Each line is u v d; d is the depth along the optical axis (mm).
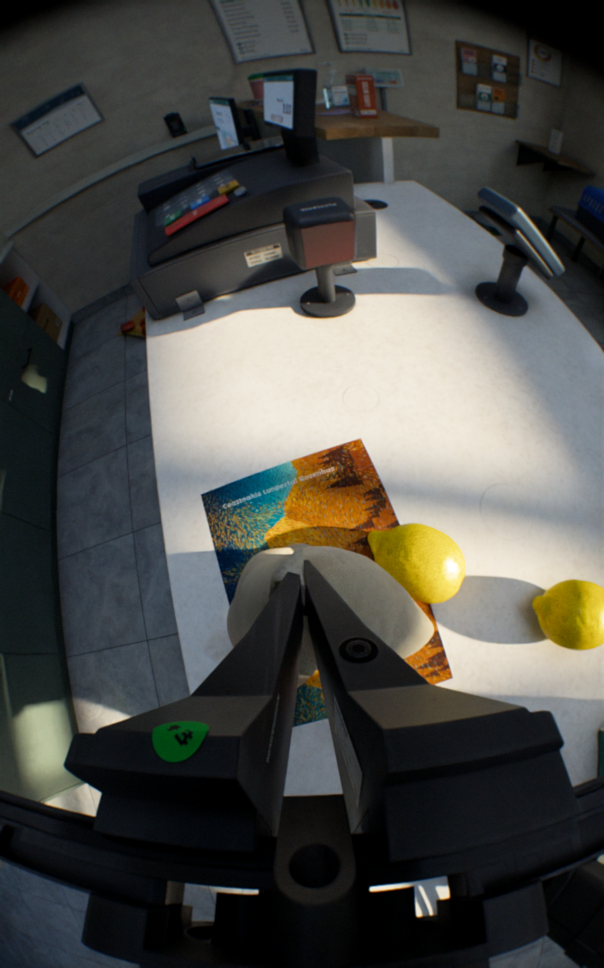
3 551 1201
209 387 458
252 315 472
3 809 55
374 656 69
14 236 1167
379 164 457
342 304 430
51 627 1387
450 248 422
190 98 632
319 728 348
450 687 325
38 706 1179
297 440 411
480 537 343
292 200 331
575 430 329
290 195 322
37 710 1167
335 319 436
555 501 326
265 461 416
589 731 271
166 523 431
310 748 346
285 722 81
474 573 339
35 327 1510
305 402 419
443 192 1293
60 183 954
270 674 69
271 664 71
